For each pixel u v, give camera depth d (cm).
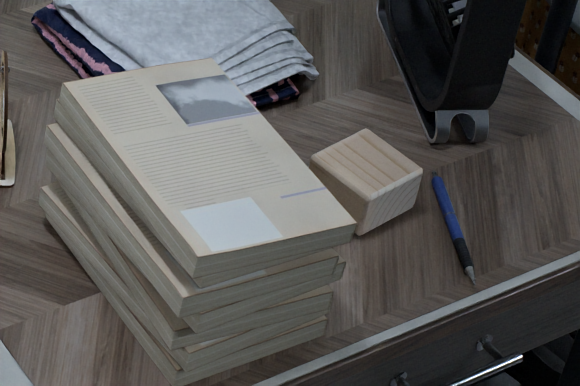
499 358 145.8
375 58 162.5
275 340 131.3
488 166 150.9
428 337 136.2
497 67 146.5
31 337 132.5
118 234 128.5
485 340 147.0
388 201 141.8
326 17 167.3
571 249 143.1
